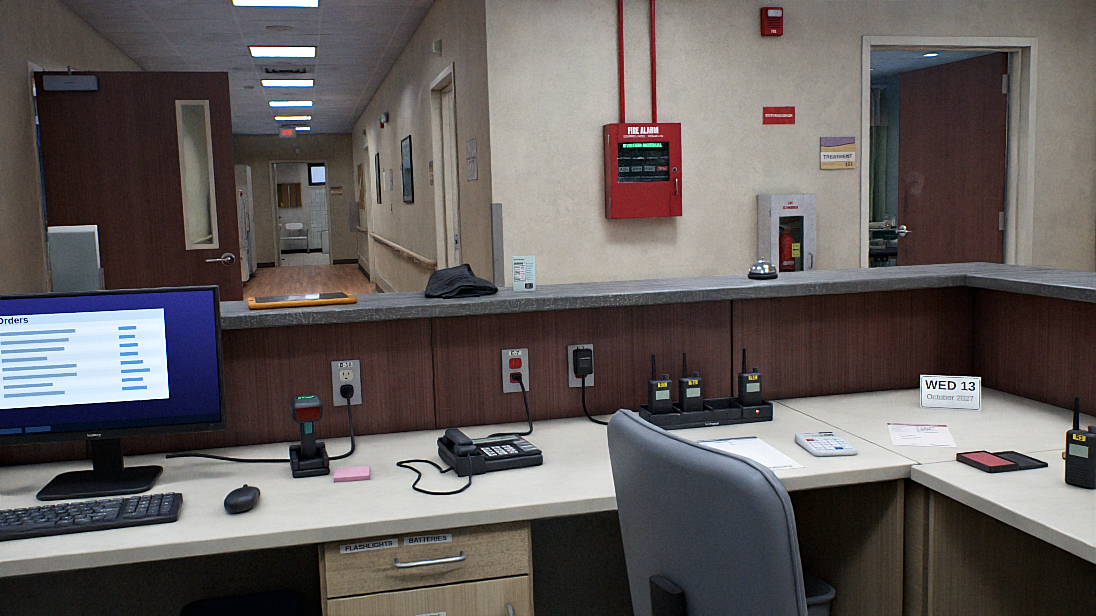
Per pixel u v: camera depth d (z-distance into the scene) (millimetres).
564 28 5107
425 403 2530
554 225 5206
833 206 5590
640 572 1465
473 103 5504
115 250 5781
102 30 7537
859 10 5501
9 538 1779
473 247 5779
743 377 2513
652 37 5187
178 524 1844
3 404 2039
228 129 5863
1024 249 5924
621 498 1489
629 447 1397
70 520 1824
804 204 5354
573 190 5211
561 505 1919
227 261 5885
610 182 5152
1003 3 5718
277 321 2290
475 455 2147
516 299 2425
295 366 2440
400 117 9565
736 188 5435
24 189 5337
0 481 2171
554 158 5167
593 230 5261
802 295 2617
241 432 2426
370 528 1832
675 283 2696
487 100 5089
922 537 2136
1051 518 1736
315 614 2508
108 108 5692
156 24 7353
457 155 6154
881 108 12417
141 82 5720
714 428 2460
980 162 6191
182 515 1896
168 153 5796
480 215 5486
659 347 2670
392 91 10230
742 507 1178
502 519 1893
